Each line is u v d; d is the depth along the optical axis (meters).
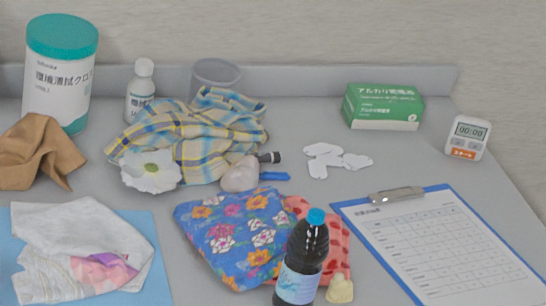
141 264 1.702
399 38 2.136
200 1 2.003
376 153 2.040
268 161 1.959
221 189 1.900
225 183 1.872
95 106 2.036
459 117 2.020
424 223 1.895
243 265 1.689
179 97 2.094
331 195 1.927
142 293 1.678
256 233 1.716
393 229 1.872
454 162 2.050
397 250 1.832
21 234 1.718
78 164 1.840
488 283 1.799
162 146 1.912
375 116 2.078
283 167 1.970
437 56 2.179
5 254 1.704
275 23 2.062
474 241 1.876
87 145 1.944
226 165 1.899
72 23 1.898
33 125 1.826
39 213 1.753
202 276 1.730
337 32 2.100
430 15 2.118
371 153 2.037
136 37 2.022
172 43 2.044
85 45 1.851
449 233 1.883
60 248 1.698
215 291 1.708
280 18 2.057
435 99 2.205
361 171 1.992
